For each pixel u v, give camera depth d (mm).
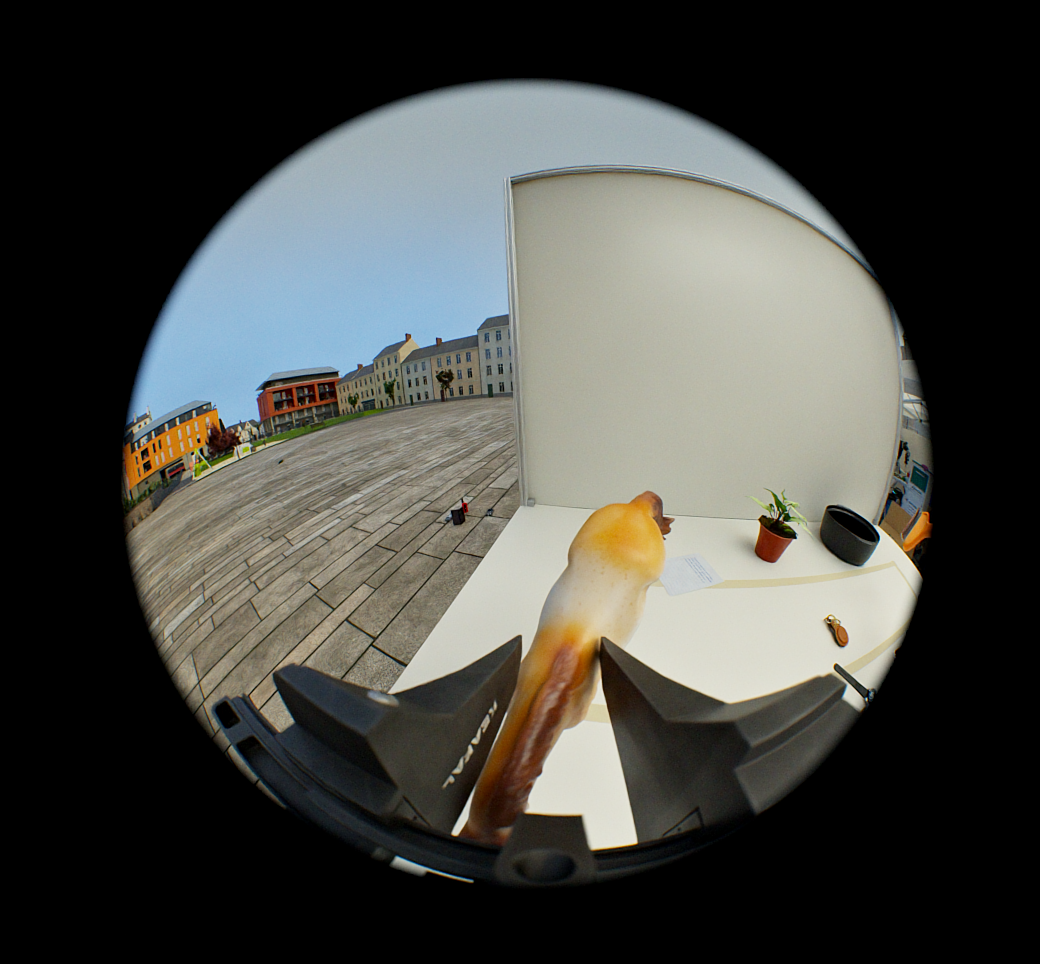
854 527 276
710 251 293
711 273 320
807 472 392
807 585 253
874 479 258
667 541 474
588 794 101
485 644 288
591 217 343
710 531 484
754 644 208
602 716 184
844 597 176
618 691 55
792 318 274
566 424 572
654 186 246
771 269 241
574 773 126
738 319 343
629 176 249
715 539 453
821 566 273
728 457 473
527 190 335
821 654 127
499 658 66
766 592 282
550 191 326
